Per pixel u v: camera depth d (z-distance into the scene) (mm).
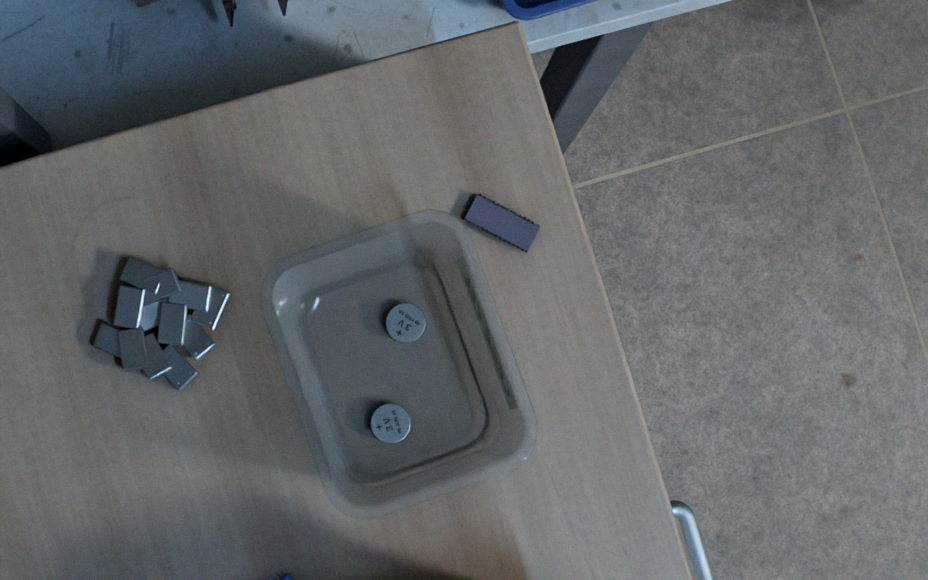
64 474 654
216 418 661
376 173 680
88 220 669
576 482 667
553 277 679
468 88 688
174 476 657
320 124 682
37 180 670
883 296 1590
